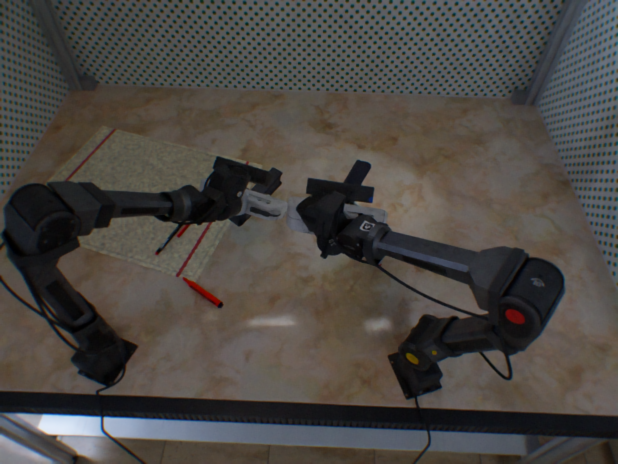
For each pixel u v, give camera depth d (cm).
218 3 129.4
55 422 137.9
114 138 134.6
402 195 122.3
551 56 134.1
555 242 113.0
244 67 145.0
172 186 122.7
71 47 141.7
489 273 58.1
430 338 76.5
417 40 135.8
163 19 133.6
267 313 99.7
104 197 68.0
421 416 86.1
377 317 99.4
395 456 154.7
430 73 144.2
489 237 113.7
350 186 83.1
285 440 135.6
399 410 87.4
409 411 87.4
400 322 98.8
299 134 137.4
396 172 127.8
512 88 147.4
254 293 102.8
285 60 142.5
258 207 96.7
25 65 126.8
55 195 64.7
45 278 66.8
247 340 95.7
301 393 88.9
